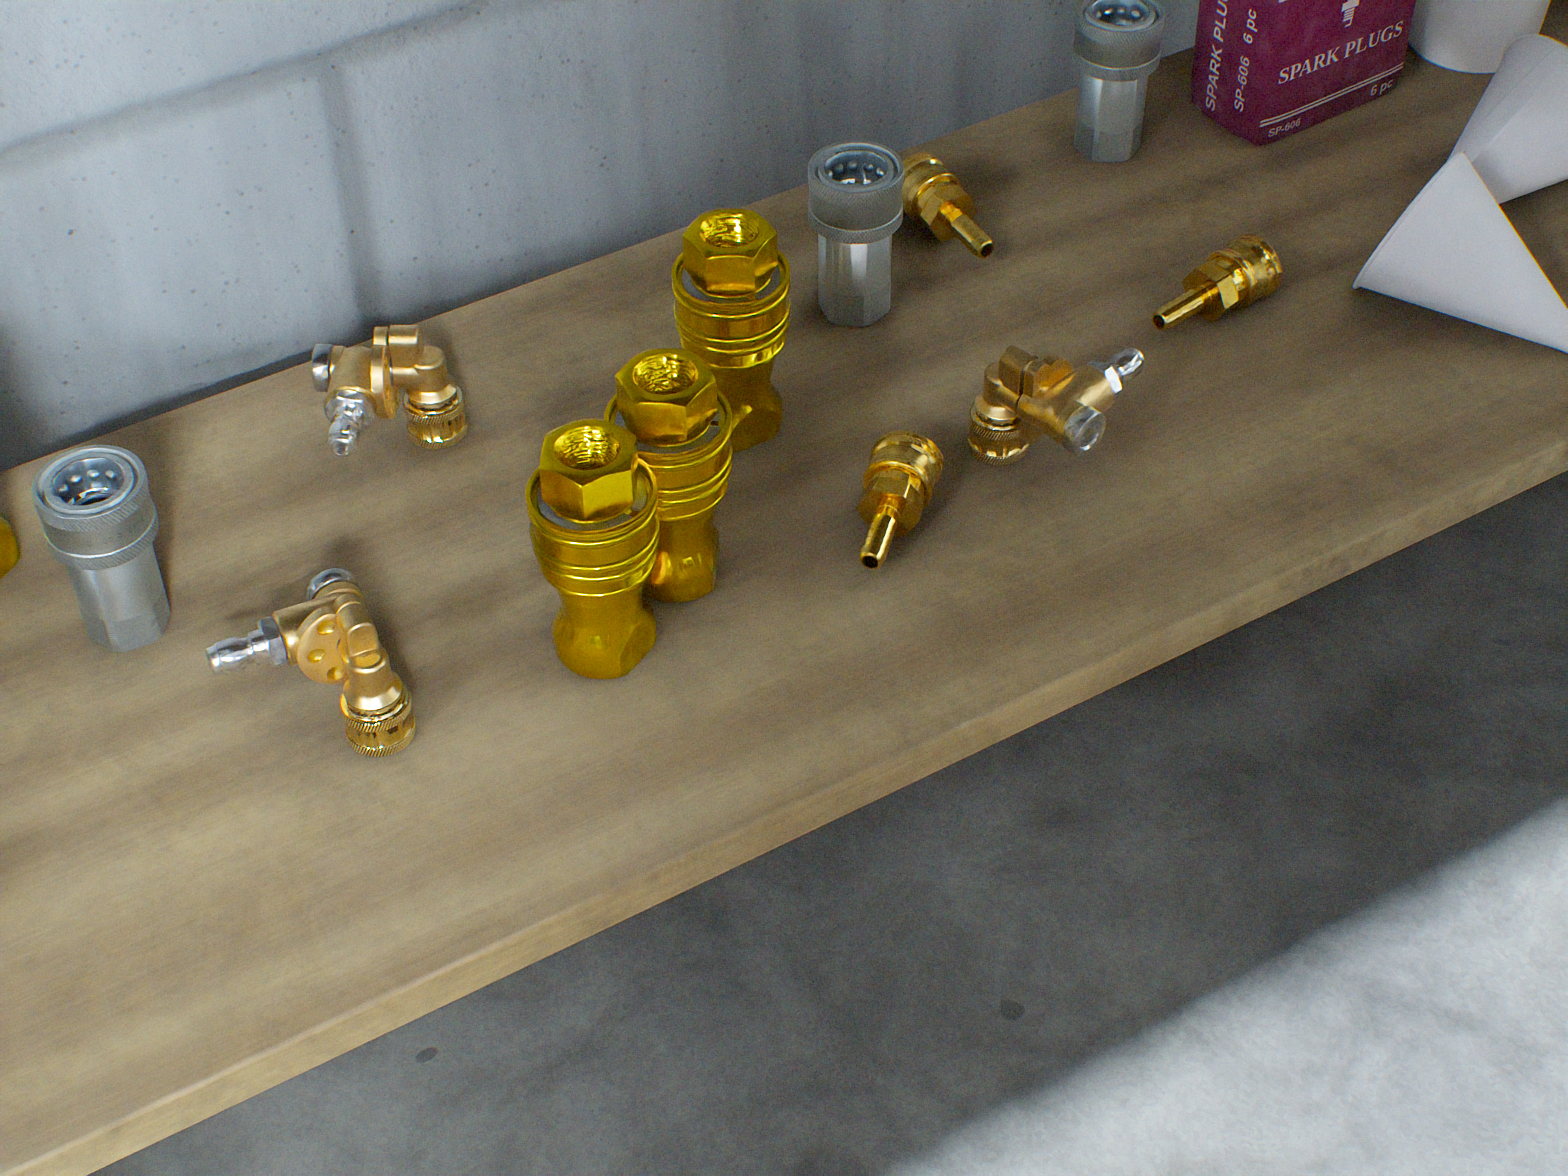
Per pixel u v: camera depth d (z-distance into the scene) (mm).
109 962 722
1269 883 976
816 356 935
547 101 1031
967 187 1019
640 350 939
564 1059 917
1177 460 886
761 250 835
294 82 958
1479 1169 876
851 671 808
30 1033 703
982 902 971
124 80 916
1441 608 1093
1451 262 914
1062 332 944
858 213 904
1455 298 924
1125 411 907
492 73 1006
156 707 800
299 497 877
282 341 1034
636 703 798
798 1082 908
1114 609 828
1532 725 1038
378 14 959
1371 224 995
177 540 861
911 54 1129
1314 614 1091
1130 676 826
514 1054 919
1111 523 861
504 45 1001
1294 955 949
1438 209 910
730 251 831
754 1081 909
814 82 1107
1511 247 919
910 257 982
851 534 859
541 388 922
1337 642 1077
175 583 844
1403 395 912
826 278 937
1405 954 948
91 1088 689
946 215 977
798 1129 893
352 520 868
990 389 868
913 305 958
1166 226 996
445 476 885
